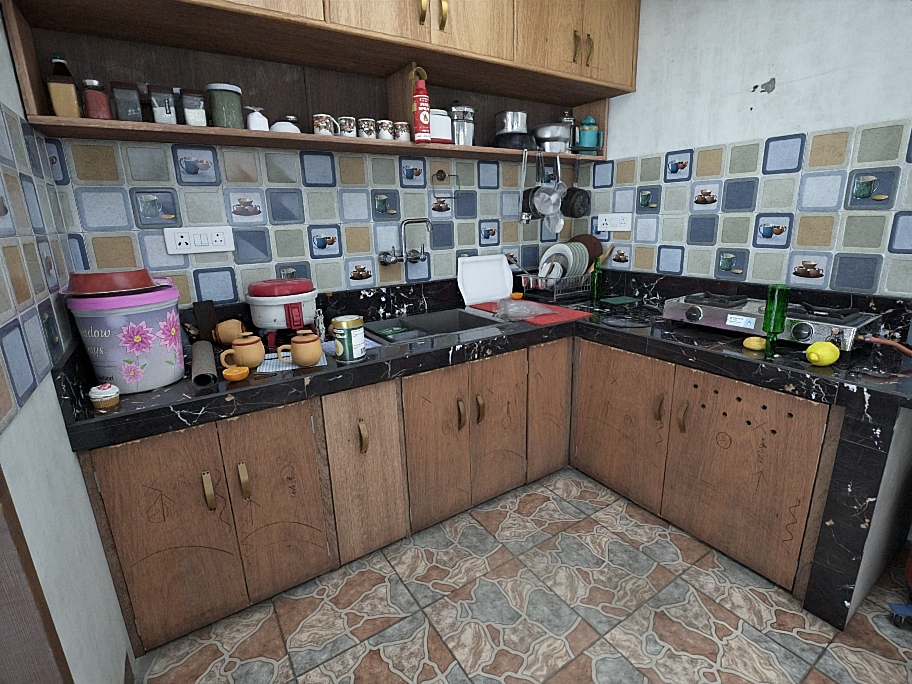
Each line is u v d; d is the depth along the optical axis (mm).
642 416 1811
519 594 1483
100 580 1105
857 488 1223
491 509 1922
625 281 2514
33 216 1112
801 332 1432
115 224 1560
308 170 1880
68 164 1460
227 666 1261
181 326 1720
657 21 2142
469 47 1741
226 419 1291
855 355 1409
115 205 1550
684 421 1657
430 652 1290
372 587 1527
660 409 1735
